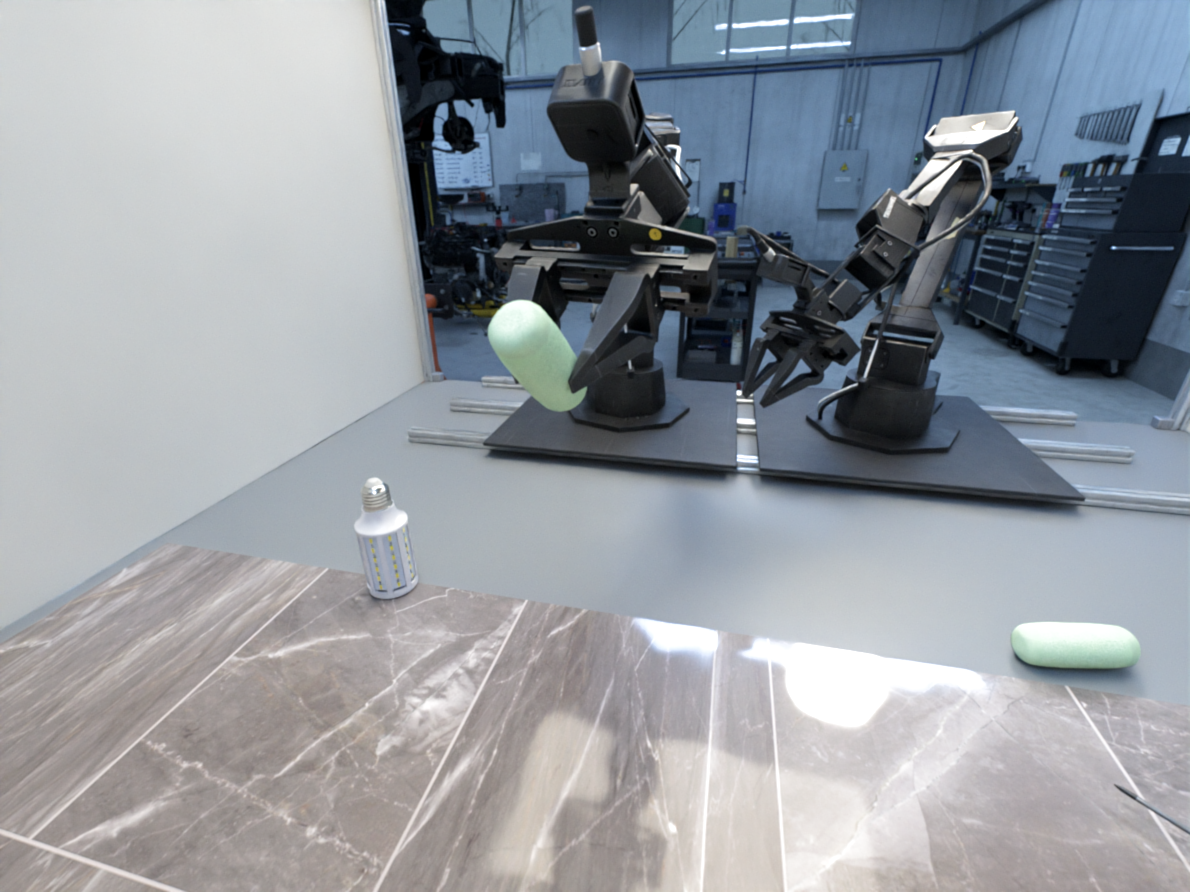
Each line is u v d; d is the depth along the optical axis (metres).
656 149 0.434
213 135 0.679
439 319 6.260
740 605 0.531
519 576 0.577
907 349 0.788
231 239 0.716
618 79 0.292
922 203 0.683
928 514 0.677
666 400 0.969
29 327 0.516
